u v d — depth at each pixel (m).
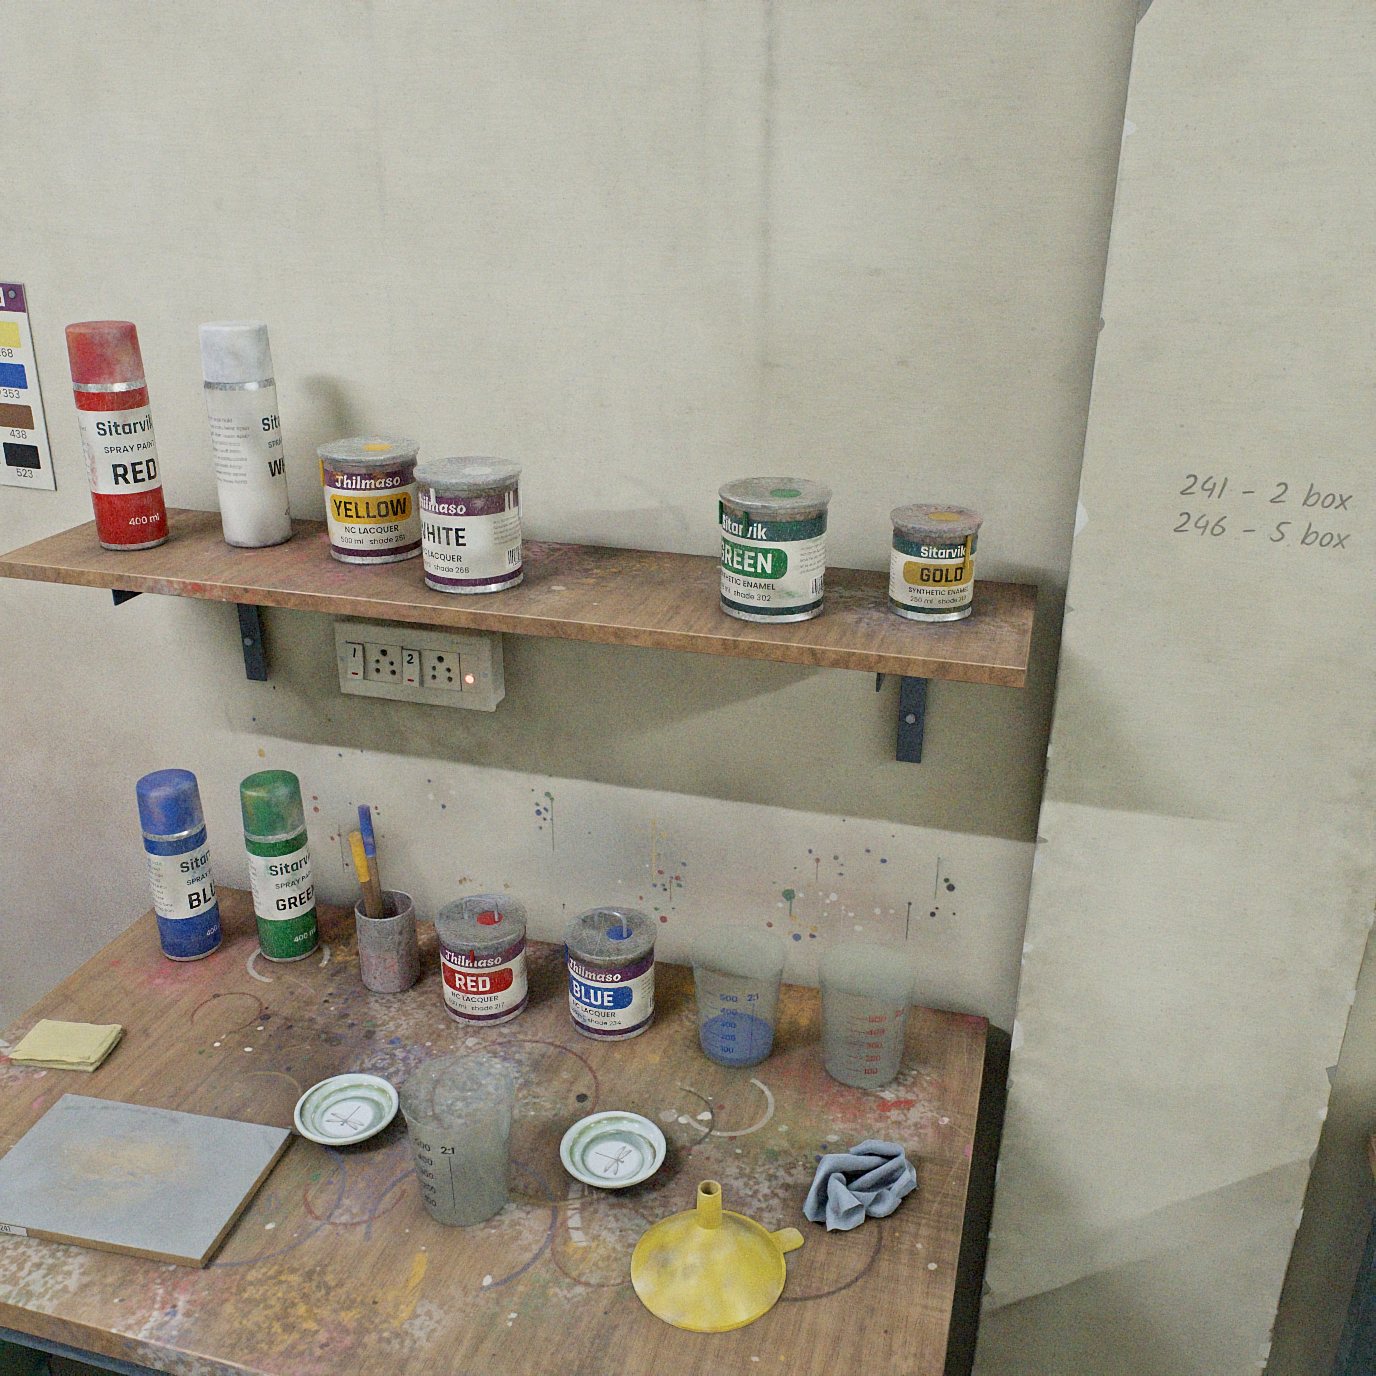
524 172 1.255
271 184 1.330
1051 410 1.203
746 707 1.400
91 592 1.585
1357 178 1.002
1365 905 1.210
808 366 1.249
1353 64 0.976
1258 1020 1.282
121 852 1.731
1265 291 1.047
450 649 1.429
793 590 1.138
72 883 1.777
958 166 1.149
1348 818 1.185
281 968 1.516
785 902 1.476
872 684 1.350
